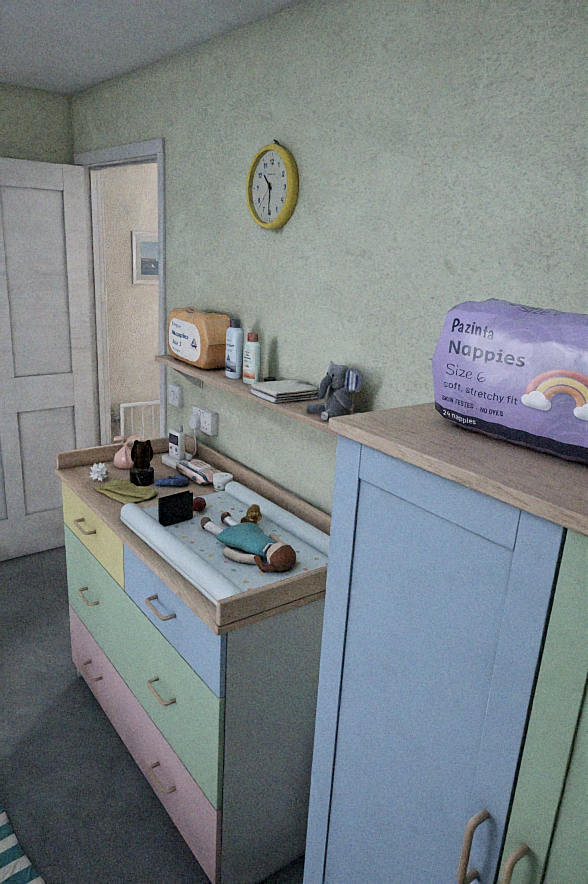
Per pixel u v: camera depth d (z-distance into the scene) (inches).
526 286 52.69
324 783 48.49
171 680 70.24
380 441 37.68
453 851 38.51
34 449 135.85
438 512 35.43
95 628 90.32
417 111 59.11
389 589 39.85
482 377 37.51
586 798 30.64
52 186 123.63
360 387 66.55
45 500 140.39
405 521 37.89
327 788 48.25
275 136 76.43
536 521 30.51
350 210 67.97
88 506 83.02
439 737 38.12
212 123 87.01
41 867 73.10
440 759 38.31
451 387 39.34
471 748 36.17
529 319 35.34
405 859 42.28
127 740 85.71
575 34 46.72
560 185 49.19
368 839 45.29
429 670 38.01
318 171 71.16
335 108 67.65
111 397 148.69
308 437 79.47
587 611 29.02
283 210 74.98
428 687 38.28
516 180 52.09
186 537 72.72
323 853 49.99
